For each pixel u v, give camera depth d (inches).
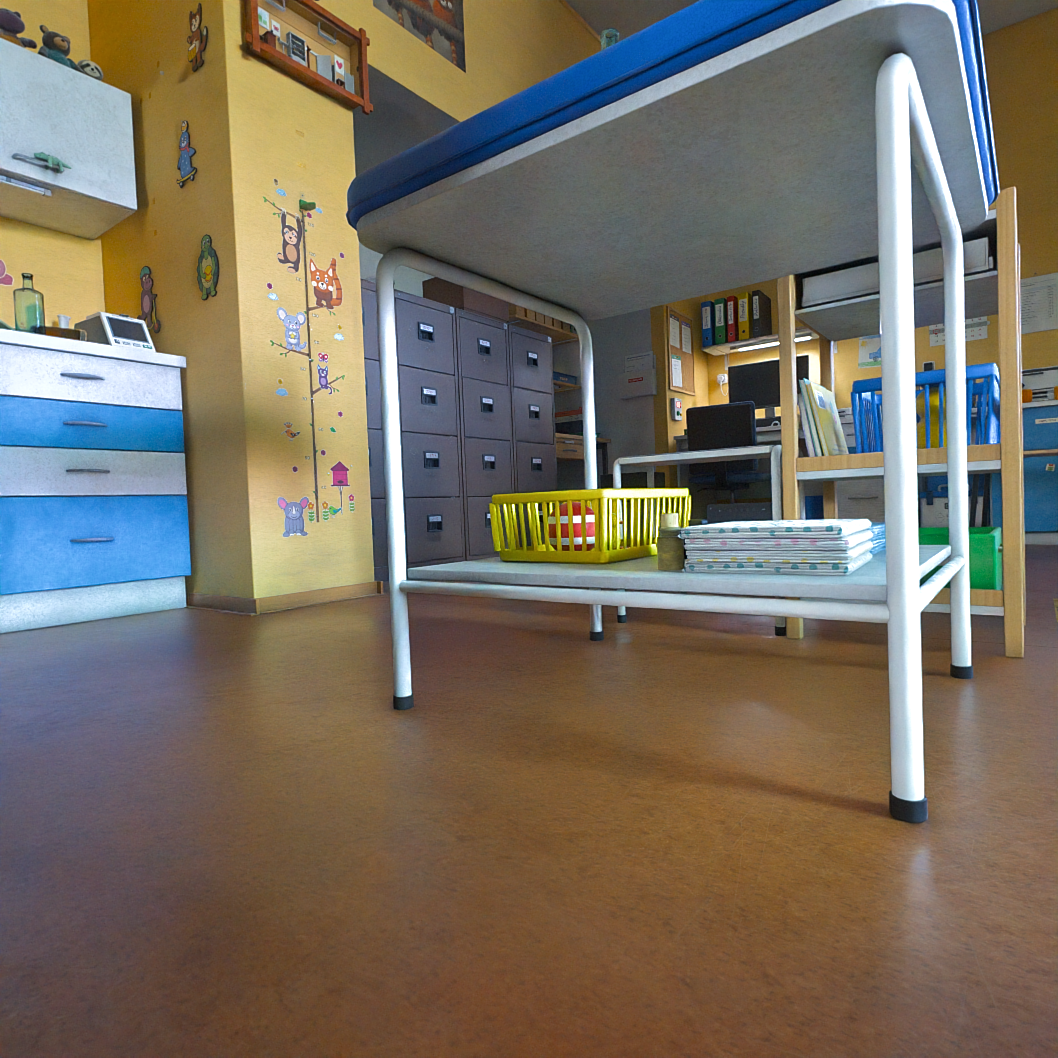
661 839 23.91
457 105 114.55
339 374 94.28
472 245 41.99
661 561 34.08
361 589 96.25
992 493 141.78
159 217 93.33
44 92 85.78
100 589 83.97
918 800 24.42
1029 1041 14.57
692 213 38.58
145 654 60.92
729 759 31.00
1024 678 42.22
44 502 77.91
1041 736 32.32
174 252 91.29
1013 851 22.21
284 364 87.37
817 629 60.20
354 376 96.36
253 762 33.00
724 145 31.29
